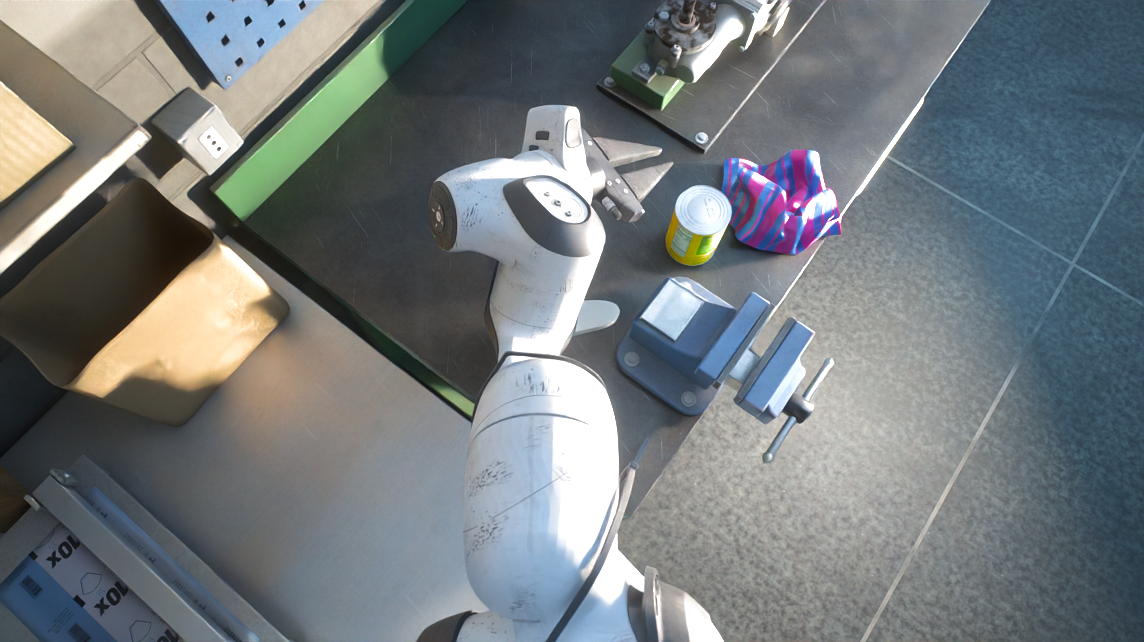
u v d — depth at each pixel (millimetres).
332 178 1064
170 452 944
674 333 886
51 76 557
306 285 1344
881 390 1871
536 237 634
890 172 2096
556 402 469
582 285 679
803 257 1017
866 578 1712
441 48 1145
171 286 772
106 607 833
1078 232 2027
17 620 828
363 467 937
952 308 1949
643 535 1748
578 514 418
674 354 896
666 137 1086
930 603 1693
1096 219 2040
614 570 438
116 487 880
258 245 1151
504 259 661
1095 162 2105
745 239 997
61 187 523
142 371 819
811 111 1102
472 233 657
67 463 940
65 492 853
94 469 888
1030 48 2248
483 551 412
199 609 820
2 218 515
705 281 1005
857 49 1142
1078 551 1732
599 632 419
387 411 962
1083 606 1689
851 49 1142
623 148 856
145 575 820
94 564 849
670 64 1027
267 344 996
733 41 1089
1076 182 2082
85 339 898
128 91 794
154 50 791
